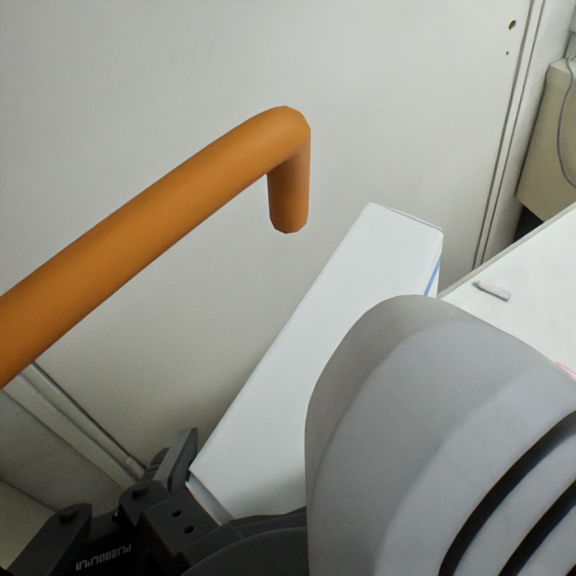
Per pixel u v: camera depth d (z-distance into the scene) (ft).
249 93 1.639
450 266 3.476
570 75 2.615
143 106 1.437
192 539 0.318
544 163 3.048
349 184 2.237
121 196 1.555
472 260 3.669
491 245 3.737
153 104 1.452
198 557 0.289
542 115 2.932
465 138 2.633
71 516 0.377
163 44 1.374
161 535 0.325
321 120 1.909
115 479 2.347
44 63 1.216
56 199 1.428
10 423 1.791
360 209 2.400
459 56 2.214
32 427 1.869
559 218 1.838
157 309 1.930
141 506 0.387
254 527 0.352
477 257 3.632
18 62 1.181
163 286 1.882
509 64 2.501
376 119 2.103
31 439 1.901
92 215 1.529
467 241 3.413
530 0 2.312
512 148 2.979
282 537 0.224
